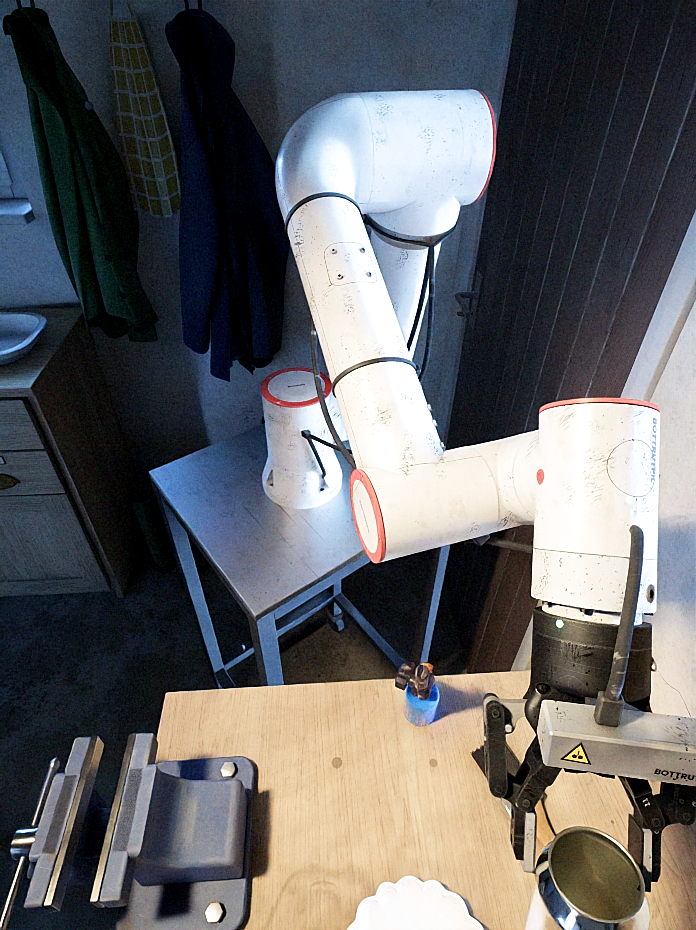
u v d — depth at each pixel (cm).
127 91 128.1
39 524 163.5
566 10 91.1
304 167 52.6
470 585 163.5
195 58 121.0
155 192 141.4
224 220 135.6
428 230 63.2
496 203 128.8
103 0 120.6
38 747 153.1
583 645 34.0
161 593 193.1
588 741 28.4
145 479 213.0
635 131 73.1
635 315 74.6
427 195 59.6
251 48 127.9
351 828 62.1
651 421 35.5
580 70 87.2
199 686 167.3
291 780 65.8
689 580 65.0
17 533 165.4
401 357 47.0
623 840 61.5
